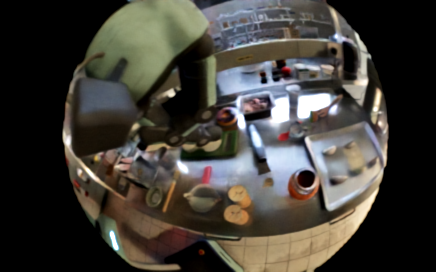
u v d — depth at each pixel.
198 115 0.113
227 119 0.586
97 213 1.070
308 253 0.472
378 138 0.217
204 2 0.299
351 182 0.222
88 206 0.882
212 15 2.271
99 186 1.488
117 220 1.134
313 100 0.546
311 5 1.384
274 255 0.605
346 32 1.212
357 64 0.451
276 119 0.541
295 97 0.521
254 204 0.324
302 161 0.363
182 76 0.111
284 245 0.648
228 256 0.650
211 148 0.524
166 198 0.398
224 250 0.716
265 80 0.730
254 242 0.765
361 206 0.441
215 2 0.334
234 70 1.133
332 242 0.408
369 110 0.394
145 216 1.185
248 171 0.412
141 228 1.041
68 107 0.754
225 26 2.313
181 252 0.623
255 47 0.495
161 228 1.037
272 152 0.432
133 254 0.662
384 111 0.514
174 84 0.672
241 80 0.895
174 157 0.576
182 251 0.630
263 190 0.346
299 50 0.457
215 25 2.489
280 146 0.437
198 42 0.063
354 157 0.264
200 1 0.275
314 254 0.426
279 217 0.269
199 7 0.345
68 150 0.746
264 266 0.543
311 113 0.434
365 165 0.216
